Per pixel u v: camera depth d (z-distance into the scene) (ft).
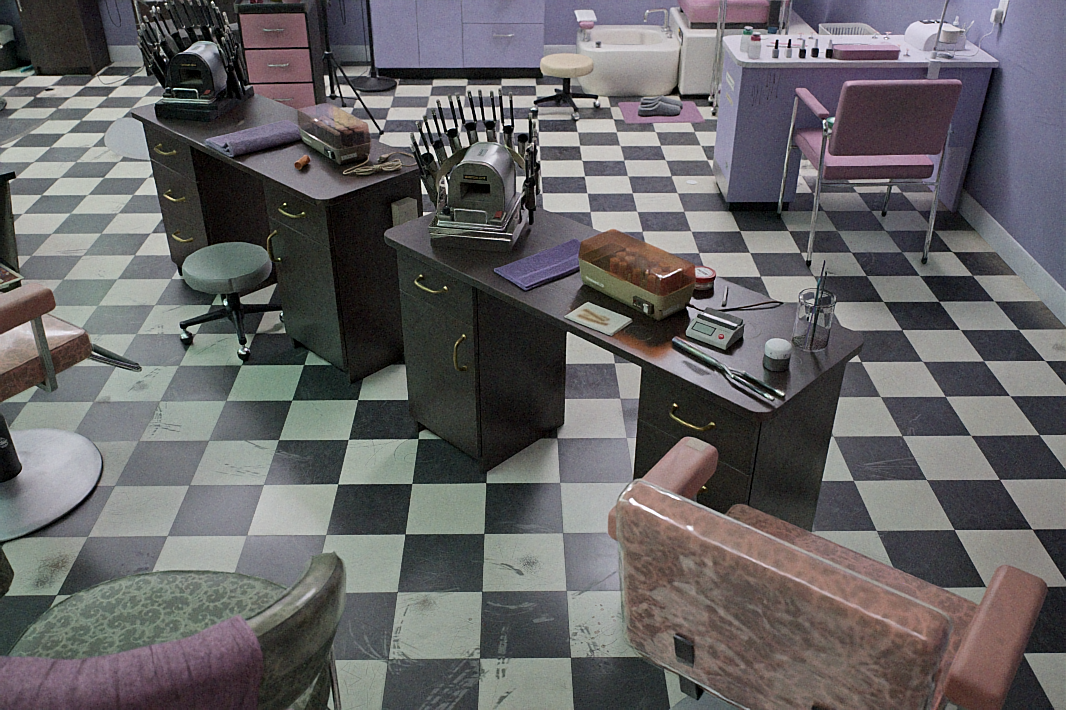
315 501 10.064
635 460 8.489
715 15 20.642
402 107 20.754
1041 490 10.241
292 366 12.217
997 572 5.775
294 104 17.445
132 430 11.083
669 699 8.005
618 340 8.011
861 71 14.981
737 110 15.271
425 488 10.242
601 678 8.181
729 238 15.371
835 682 5.174
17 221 15.838
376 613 8.781
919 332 12.956
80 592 6.606
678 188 17.068
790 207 16.391
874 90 13.094
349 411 11.406
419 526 9.749
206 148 11.756
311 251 11.169
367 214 11.060
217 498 10.099
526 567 9.272
